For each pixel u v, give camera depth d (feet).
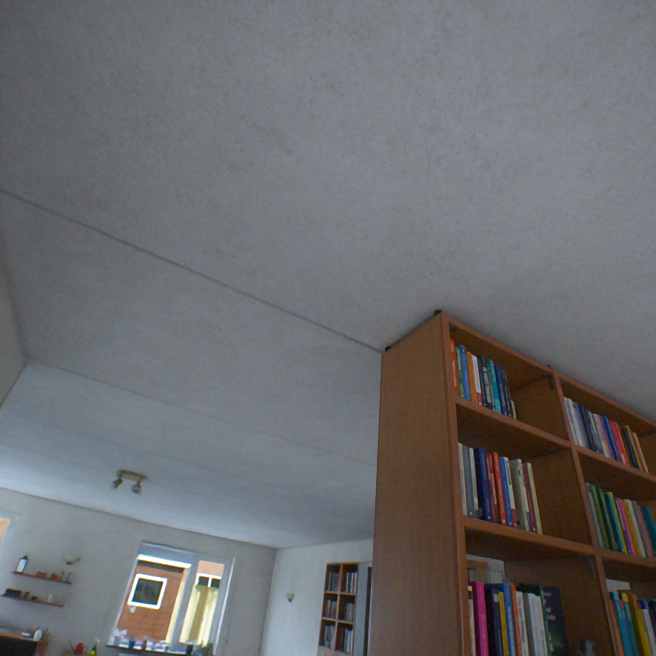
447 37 2.224
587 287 3.697
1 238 4.079
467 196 3.075
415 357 4.241
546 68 2.281
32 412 8.788
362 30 2.249
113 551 21.367
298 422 7.244
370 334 4.738
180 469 11.238
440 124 2.646
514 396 5.090
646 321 3.976
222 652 21.511
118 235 3.861
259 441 8.368
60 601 19.157
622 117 2.438
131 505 18.310
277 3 2.181
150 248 3.964
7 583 18.444
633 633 3.312
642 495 5.248
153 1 2.223
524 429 3.891
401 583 3.147
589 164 2.728
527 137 2.638
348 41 2.305
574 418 4.504
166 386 6.650
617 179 2.787
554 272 3.599
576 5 2.007
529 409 4.807
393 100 2.556
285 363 5.537
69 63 2.555
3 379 5.846
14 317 5.382
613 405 5.152
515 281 3.753
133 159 3.136
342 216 3.379
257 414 7.164
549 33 2.133
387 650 2.984
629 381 4.922
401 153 2.853
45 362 6.530
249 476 10.893
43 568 19.463
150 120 2.849
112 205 3.554
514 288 3.831
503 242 3.395
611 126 2.495
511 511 3.313
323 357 5.289
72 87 2.691
